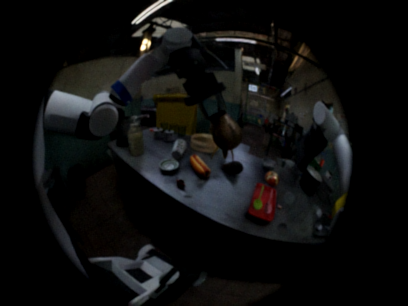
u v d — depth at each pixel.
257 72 3.464
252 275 0.384
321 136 0.106
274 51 1.128
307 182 0.351
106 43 1.050
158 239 0.878
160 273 0.202
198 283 0.354
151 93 4.458
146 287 0.078
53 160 0.521
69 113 0.085
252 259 0.348
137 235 0.858
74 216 0.587
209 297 0.225
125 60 1.191
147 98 4.719
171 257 0.705
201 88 0.243
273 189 0.404
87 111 0.134
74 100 0.088
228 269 0.553
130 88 0.187
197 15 0.930
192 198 0.397
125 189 1.004
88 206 0.905
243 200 0.389
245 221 0.300
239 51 1.835
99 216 0.870
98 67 0.784
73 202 0.732
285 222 0.247
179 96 1.853
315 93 0.849
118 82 0.163
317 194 0.293
